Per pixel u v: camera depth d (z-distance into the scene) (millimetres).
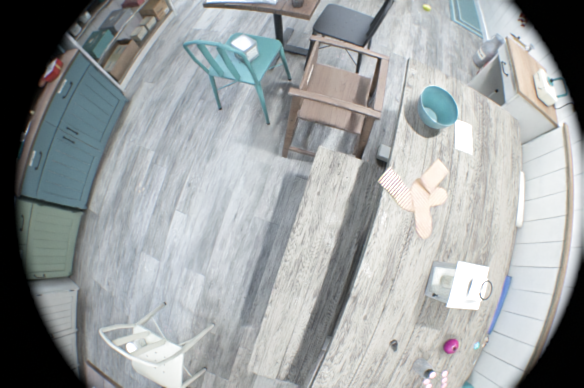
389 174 939
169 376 1061
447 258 900
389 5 1026
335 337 852
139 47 1782
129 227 1643
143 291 1569
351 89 1278
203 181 1703
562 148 856
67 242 1460
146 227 1646
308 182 1243
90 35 1267
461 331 847
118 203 1670
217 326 1547
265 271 1615
